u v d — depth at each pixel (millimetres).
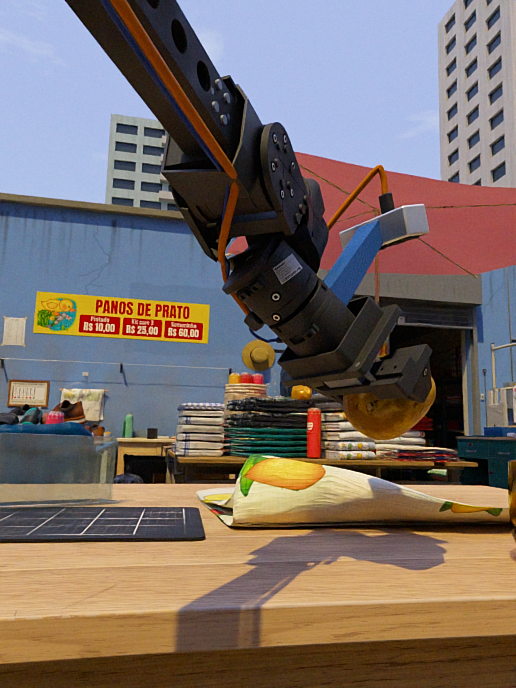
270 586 392
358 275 471
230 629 343
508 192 3070
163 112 322
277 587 390
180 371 6381
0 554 474
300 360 454
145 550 499
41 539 523
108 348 6250
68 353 6153
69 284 6266
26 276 6182
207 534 581
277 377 6611
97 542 530
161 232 6578
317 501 616
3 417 2693
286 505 612
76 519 636
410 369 405
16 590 371
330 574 429
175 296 6499
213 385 6436
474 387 7129
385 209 487
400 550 525
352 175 2965
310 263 468
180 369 6384
